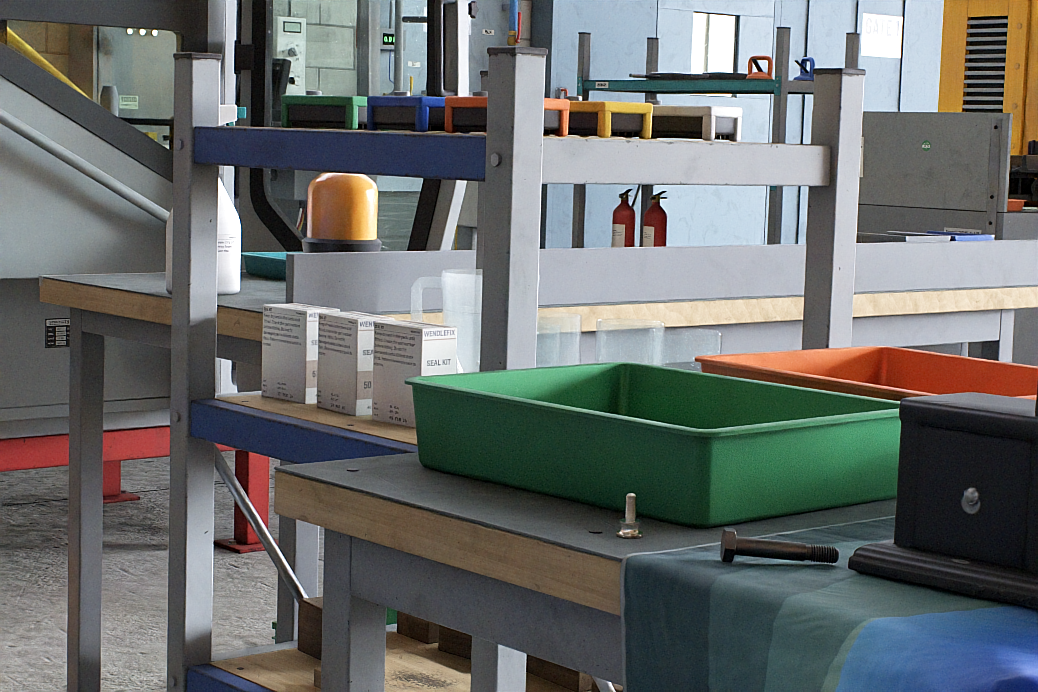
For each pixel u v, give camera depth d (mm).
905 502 1309
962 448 1280
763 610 1246
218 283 2849
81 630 3128
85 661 3138
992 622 1200
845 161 2190
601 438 1518
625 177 1993
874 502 1595
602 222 10552
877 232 7376
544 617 1465
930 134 7172
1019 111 9660
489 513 1499
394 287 2677
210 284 2363
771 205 7903
